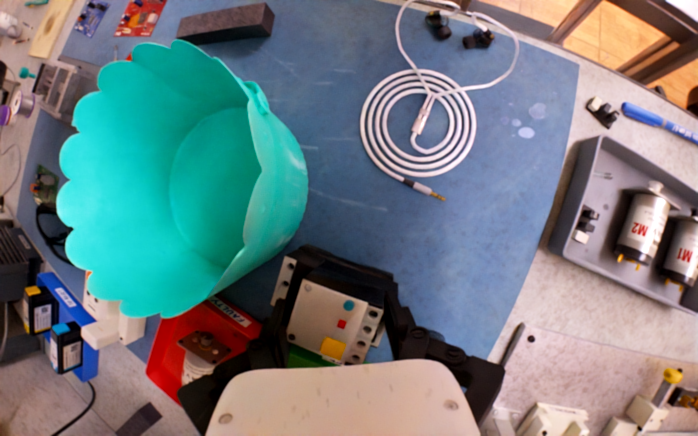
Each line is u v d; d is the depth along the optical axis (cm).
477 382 9.8
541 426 15.3
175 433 25.6
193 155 28.4
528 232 20.8
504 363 19.2
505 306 20.4
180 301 16.3
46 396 27.5
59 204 16.8
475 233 21.9
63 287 31.7
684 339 14.7
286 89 27.1
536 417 16.5
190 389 10.4
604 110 19.0
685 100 75.6
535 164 21.4
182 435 25.4
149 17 32.5
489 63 23.2
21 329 36.1
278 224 18.5
